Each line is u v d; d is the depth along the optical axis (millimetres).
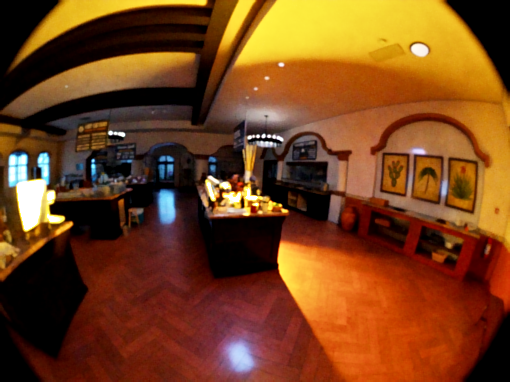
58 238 931
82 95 2838
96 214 2595
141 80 3316
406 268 2159
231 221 2114
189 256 2714
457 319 597
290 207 6901
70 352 413
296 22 1359
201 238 3515
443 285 1345
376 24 896
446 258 1864
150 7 1003
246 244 2280
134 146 5734
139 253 2530
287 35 1678
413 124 2575
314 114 5196
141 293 1613
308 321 1452
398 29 761
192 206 6394
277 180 8703
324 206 5283
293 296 1881
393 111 2962
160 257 2537
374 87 2528
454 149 1660
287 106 4805
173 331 1205
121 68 2442
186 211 5605
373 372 660
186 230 3890
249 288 2032
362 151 4148
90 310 1035
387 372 591
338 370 806
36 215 633
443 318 788
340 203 4867
